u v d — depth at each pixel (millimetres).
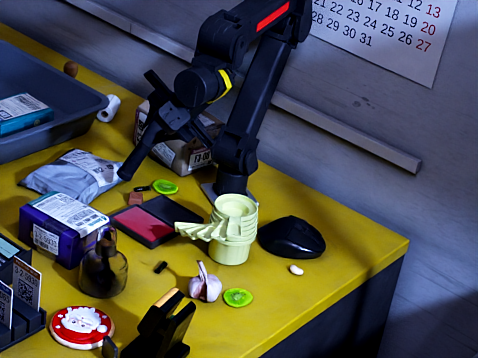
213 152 1908
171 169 2045
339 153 2031
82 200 1874
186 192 1988
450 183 1890
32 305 1570
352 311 1891
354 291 1855
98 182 1911
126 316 1636
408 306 2046
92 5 2324
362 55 1918
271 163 2155
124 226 1827
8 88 2236
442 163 1887
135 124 2081
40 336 1566
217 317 1668
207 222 1907
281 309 1712
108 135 2136
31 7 2485
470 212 1883
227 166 1944
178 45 2198
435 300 1999
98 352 1554
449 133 1857
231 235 1691
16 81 2247
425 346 2052
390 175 1970
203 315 1667
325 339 1845
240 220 1734
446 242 1938
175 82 1670
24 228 1747
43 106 2061
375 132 1959
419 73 1852
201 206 1952
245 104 1899
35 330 1566
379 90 1923
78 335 1557
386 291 1988
